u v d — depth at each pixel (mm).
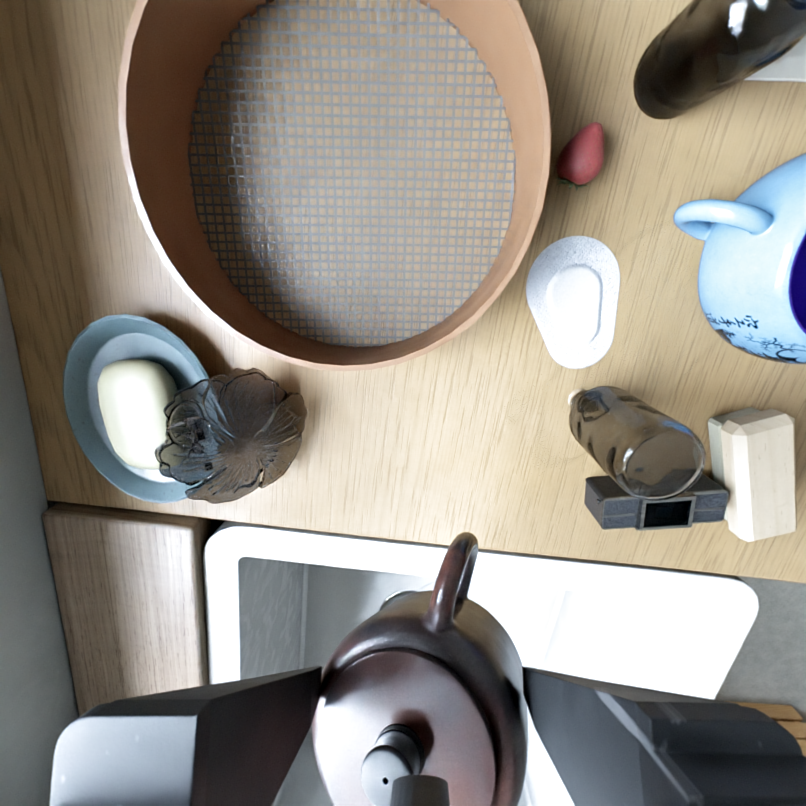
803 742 1498
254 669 410
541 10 210
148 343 258
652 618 420
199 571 324
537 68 172
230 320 215
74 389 262
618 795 96
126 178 236
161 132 204
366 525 312
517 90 197
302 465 296
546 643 650
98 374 265
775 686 1597
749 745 83
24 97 224
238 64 218
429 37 211
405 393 277
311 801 617
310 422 285
